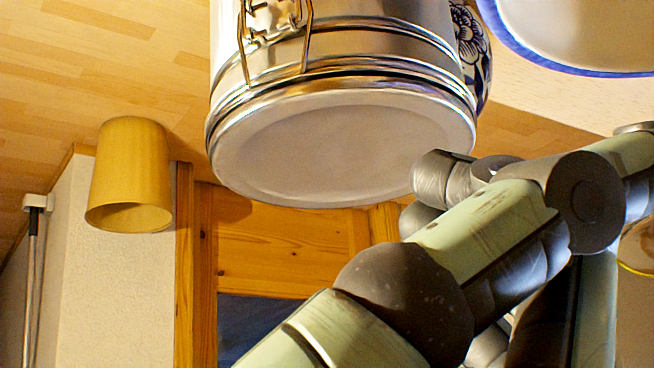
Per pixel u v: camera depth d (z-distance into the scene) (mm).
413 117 226
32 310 2217
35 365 2186
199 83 1968
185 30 1738
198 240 2469
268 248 2624
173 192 2365
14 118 2066
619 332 2509
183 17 1690
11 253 3042
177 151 2348
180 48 1806
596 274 117
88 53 1795
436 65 219
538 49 219
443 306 93
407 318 91
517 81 482
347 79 206
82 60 1822
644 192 112
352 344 87
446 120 228
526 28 216
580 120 545
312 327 90
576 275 116
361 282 95
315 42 214
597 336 105
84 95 1979
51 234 2327
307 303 97
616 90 505
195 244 2456
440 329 92
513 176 113
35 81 1895
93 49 1781
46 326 2138
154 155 2079
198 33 1753
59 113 2060
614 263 122
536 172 108
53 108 2031
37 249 2521
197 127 2205
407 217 175
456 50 246
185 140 2279
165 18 1688
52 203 2367
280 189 273
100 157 2059
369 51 212
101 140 2093
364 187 278
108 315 2072
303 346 88
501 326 165
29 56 1787
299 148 242
